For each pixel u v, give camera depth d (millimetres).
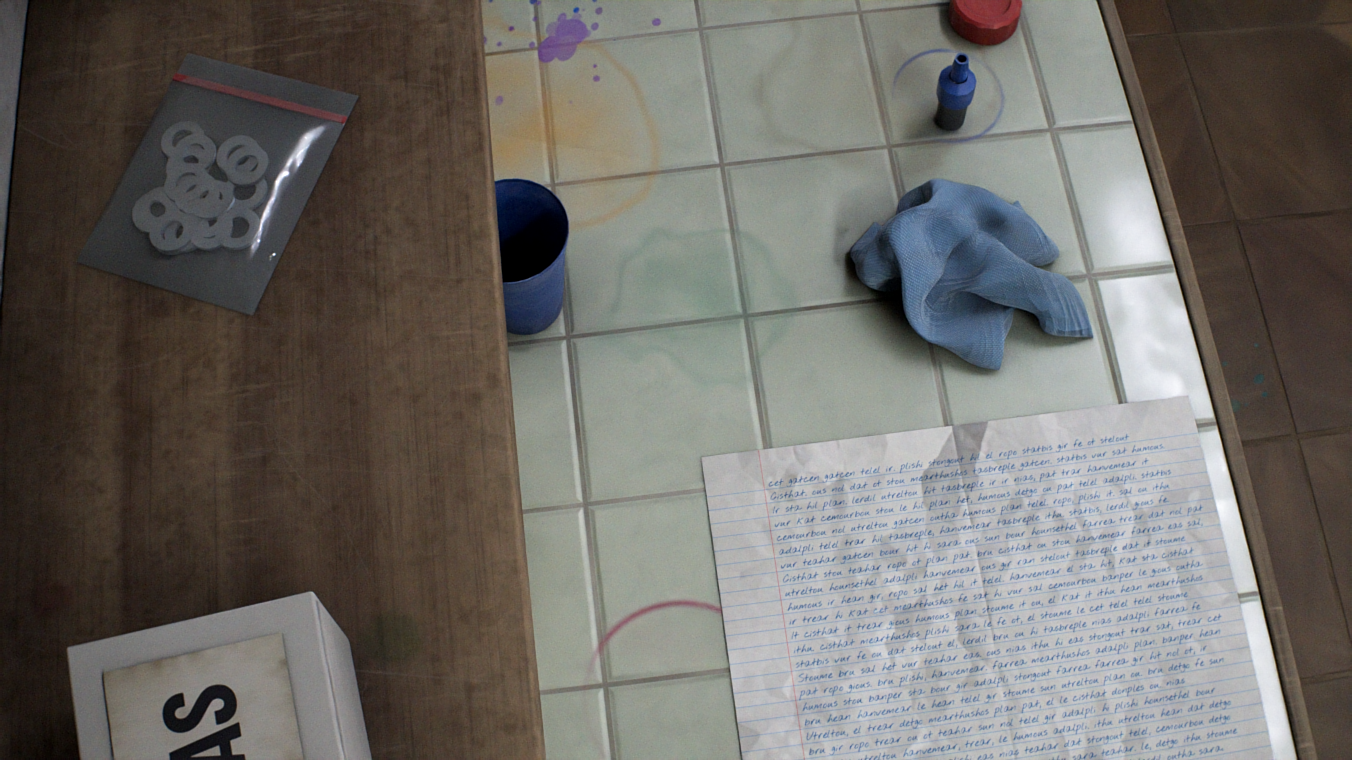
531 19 1119
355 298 547
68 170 571
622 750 914
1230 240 2018
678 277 1035
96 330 544
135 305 548
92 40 595
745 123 1081
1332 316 1973
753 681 928
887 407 996
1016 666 928
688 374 1008
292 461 524
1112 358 1007
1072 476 975
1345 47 2139
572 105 1089
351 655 495
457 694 492
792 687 926
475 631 500
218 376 536
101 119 580
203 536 514
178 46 592
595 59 1104
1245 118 2093
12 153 578
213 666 446
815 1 1121
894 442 986
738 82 1094
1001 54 1101
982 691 923
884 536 962
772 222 1050
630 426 994
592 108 1088
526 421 997
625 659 936
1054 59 1098
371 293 548
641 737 917
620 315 1025
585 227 1051
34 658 497
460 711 490
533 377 1009
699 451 987
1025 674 926
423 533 513
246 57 589
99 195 566
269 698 442
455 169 567
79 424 530
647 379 1007
